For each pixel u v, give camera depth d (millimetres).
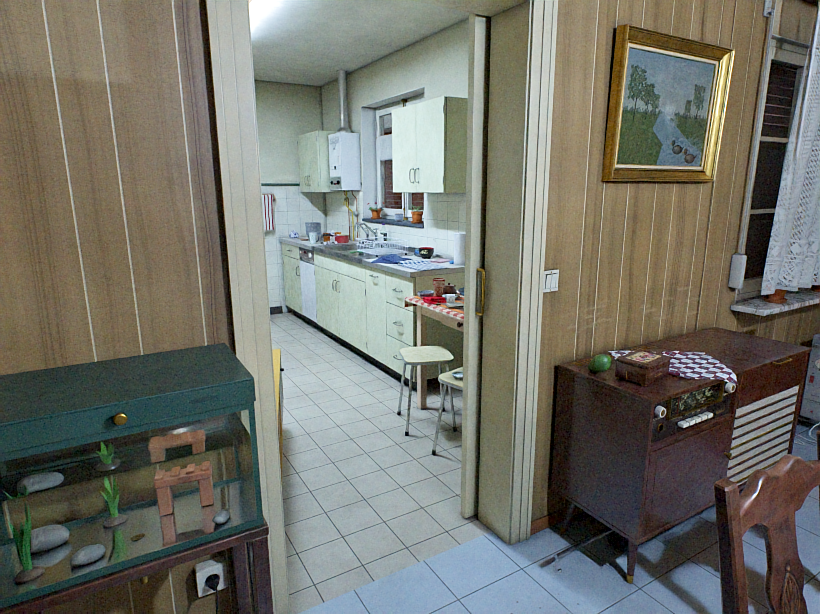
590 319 2164
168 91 1232
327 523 2306
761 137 2633
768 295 2764
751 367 2032
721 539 870
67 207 1173
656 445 1804
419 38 4084
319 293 5155
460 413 3430
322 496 2509
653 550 2125
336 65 4962
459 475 2688
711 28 2208
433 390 3824
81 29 1126
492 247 2022
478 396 2223
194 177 1295
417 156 3763
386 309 3935
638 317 2328
